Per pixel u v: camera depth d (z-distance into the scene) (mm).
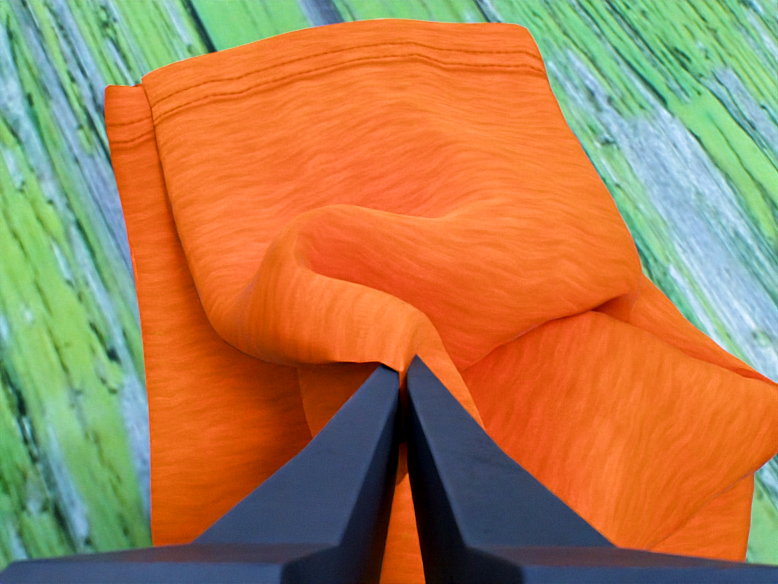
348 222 147
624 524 147
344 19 233
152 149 203
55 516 178
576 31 239
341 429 95
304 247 140
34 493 179
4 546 175
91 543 177
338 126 192
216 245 181
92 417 186
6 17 222
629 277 164
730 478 167
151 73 213
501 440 156
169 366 190
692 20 245
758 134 232
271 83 206
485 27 224
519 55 220
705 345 184
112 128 207
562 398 154
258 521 75
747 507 182
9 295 195
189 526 168
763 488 196
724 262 217
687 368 168
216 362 187
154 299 196
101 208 205
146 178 202
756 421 169
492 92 211
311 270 145
